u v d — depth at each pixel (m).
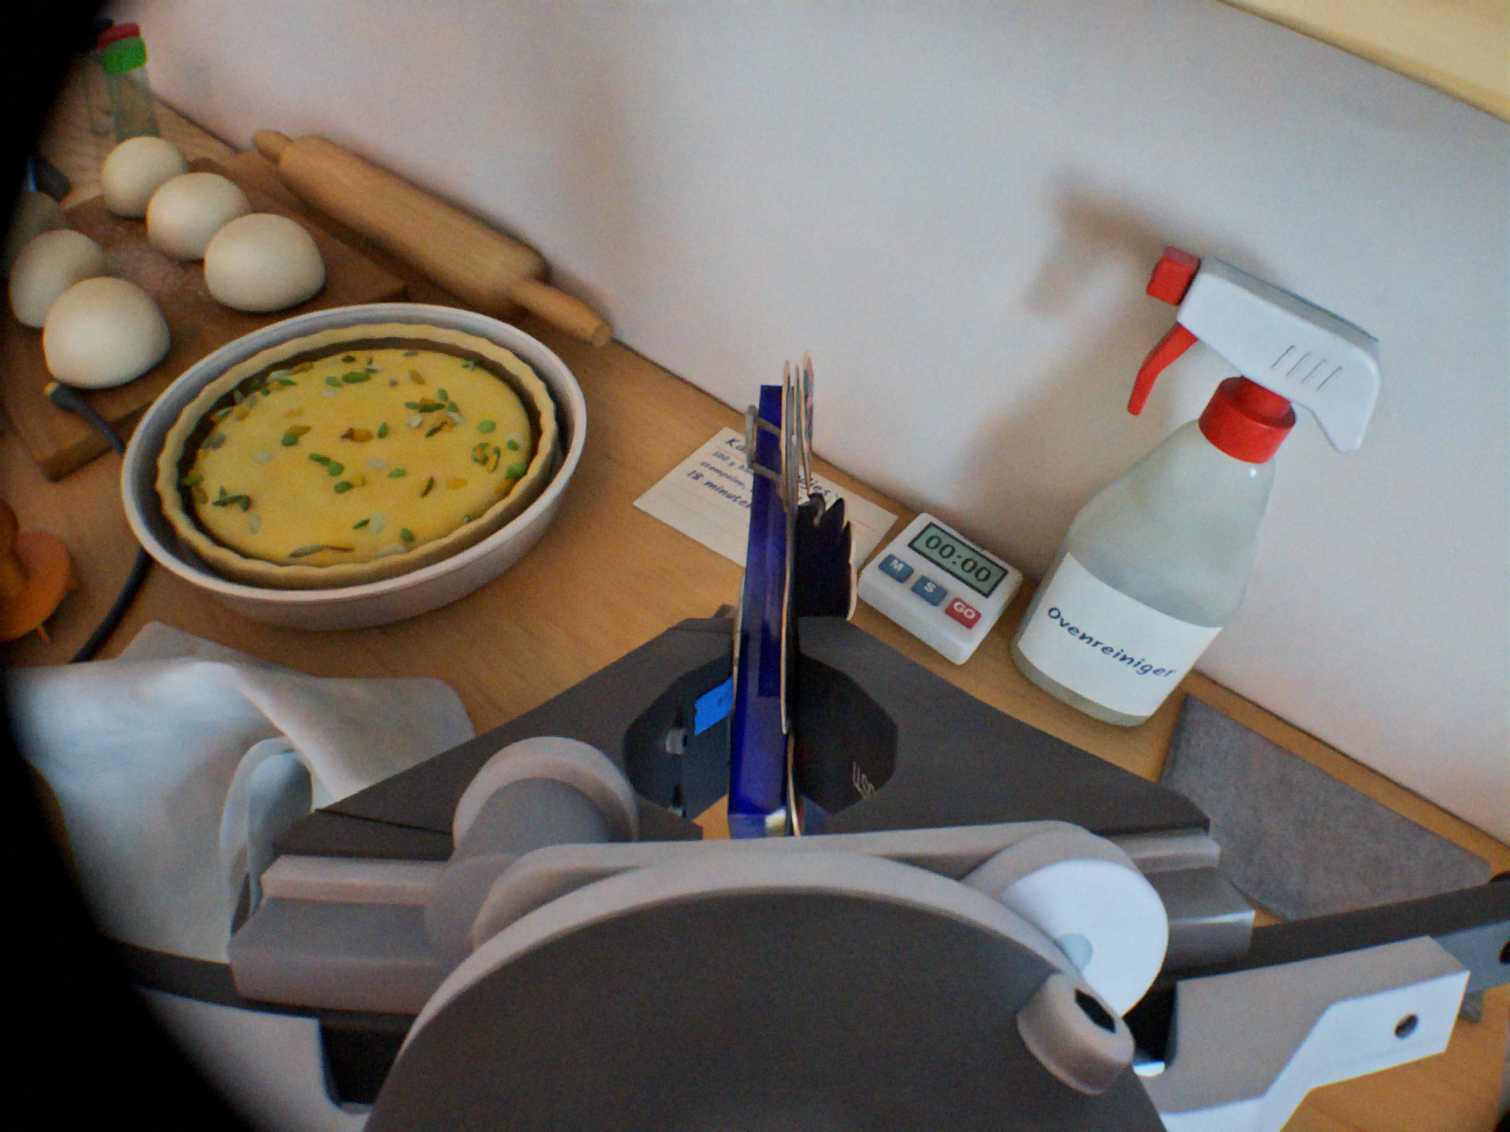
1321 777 0.411
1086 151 0.343
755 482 0.175
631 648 0.387
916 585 0.425
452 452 0.414
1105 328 0.381
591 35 0.440
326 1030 0.058
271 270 0.458
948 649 0.416
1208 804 0.384
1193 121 0.315
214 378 0.410
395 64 0.537
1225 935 0.072
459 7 0.479
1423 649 0.382
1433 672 0.385
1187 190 0.331
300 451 0.388
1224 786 0.394
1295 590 0.402
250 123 0.685
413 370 0.442
